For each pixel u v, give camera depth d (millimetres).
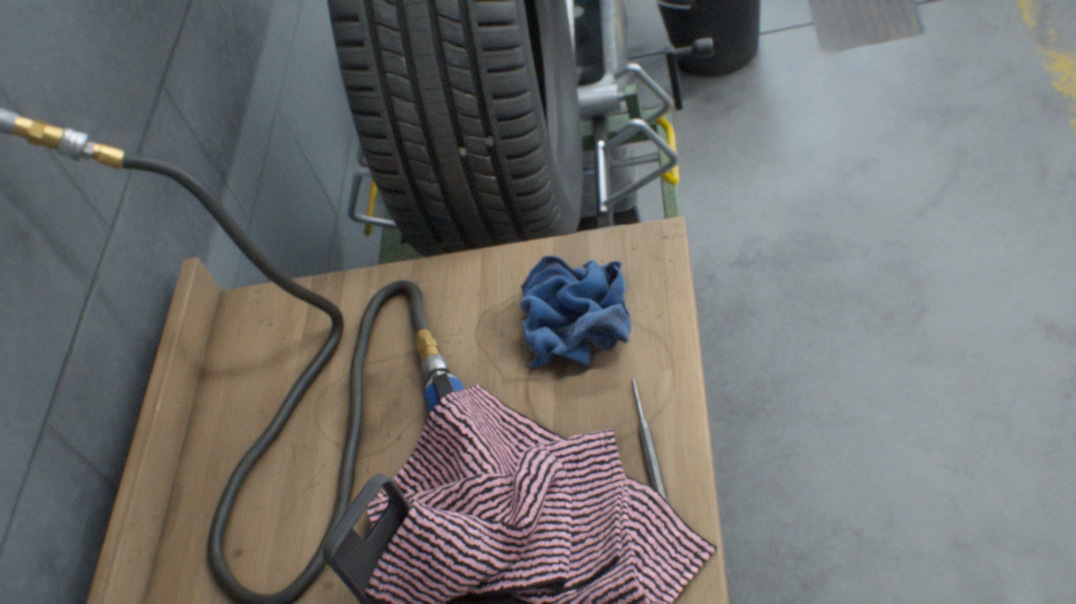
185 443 1166
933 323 2028
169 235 1298
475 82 1157
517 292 1181
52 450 1026
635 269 1160
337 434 1122
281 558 1045
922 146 2305
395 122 1188
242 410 1175
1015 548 1732
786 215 2281
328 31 1958
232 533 1077
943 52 2464
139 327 1205
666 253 1163
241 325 1256
